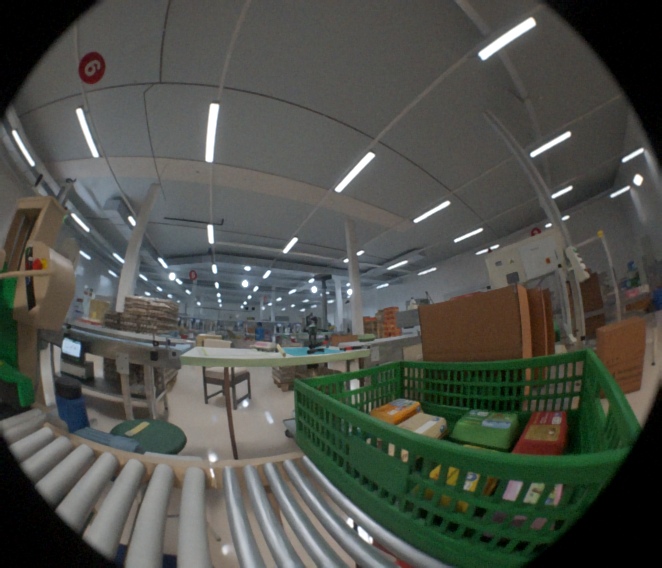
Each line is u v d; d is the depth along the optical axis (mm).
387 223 8595
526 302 425
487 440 205
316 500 194
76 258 664
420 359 1732
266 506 169
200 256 10815
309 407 368
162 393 1401
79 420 144
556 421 112
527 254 1431
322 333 1982
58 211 273
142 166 3934
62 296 258
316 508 175
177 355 854
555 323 875
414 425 330
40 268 168
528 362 254
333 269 14180
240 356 1028
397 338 1799
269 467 290
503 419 221
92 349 579
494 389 317
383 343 1569
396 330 9734
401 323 2085
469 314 439
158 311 2134
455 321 476
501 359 332
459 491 78
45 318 182
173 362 835
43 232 209
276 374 2940
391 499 135
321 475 271
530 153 2459
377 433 189
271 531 112
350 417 240
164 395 1474
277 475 265
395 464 151
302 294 22088
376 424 196
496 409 289
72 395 159
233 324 12065
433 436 285
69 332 501
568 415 112
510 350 316
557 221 1714
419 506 99
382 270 14101
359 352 1295
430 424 316
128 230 6105
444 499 106
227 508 146
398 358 1601
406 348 1674
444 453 110
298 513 159
